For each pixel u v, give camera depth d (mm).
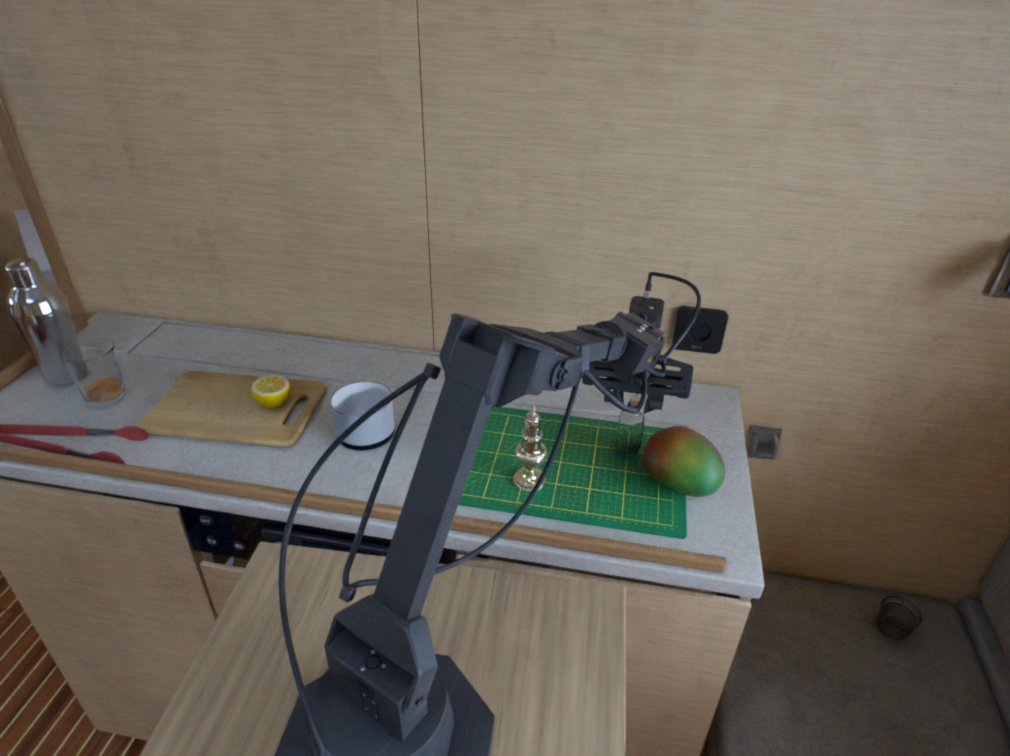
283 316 1372
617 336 771
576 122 1061
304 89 1111
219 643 785
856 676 1291
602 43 993
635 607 993
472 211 1174
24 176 1296
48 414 1164
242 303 1373
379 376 1272
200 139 1194
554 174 1112
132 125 1203
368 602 611
